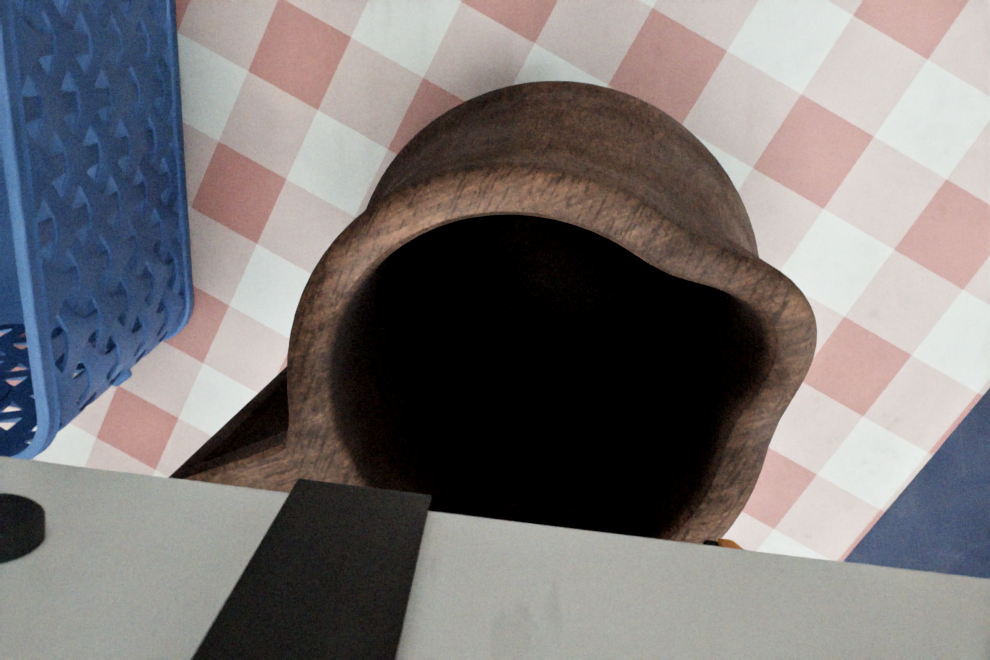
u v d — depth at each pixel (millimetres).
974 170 326
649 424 273
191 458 229
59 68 270
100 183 301
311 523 56
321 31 340
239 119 355
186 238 371
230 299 381
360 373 229
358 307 216
